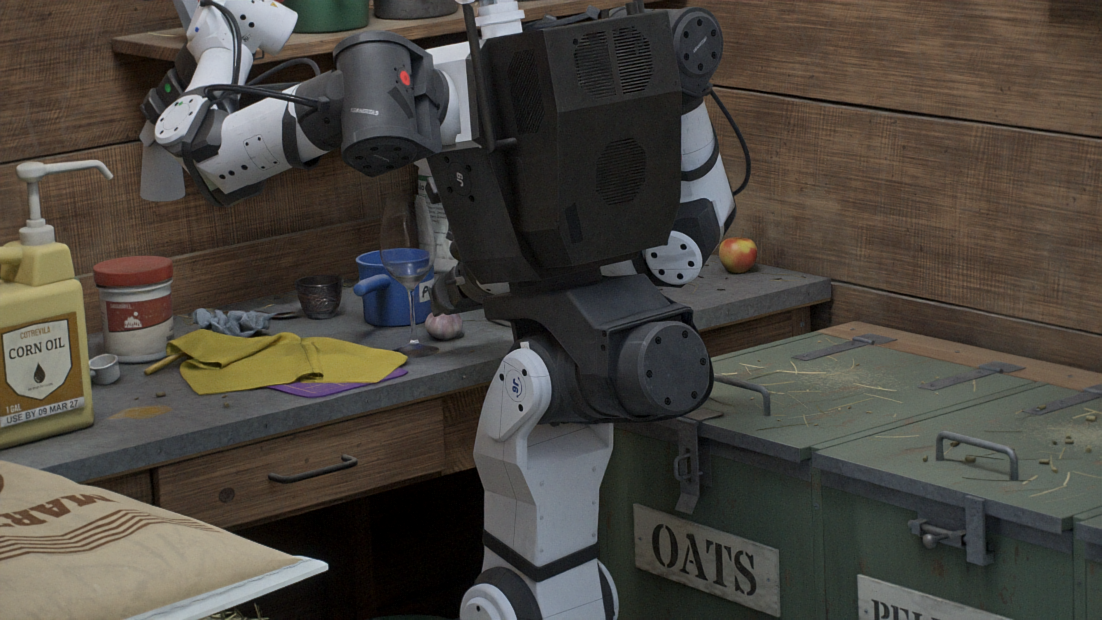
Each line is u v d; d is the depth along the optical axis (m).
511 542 3.850
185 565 2.033
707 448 4.116
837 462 3.887
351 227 4.814
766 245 4.772
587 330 3.626
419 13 4.530
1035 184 4.289
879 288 4.586
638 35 3.622
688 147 3.882
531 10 4.611
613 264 4.000
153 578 2.014
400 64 3.590
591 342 3.624
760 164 4.749
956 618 3.779
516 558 3.842
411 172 4.910
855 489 3.893
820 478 3.946
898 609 3.861
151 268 4.323
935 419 4.045
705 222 3.903
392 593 5.010
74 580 1.984
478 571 5.118
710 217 3.905
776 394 4.216
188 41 3.914
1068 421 4.001
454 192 3.699
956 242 4.436
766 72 4.698
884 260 4.564
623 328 3.609
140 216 4.603
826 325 4.693
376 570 4.982
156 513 2.127
